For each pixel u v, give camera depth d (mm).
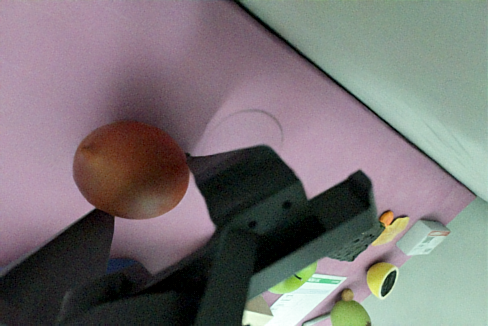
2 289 82
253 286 77
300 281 265
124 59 146
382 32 69
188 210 233
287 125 222
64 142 158
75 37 132
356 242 370
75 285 108
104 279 67
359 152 286
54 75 137
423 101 109
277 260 76
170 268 74
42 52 130
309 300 491
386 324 660
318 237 77
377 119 267
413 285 639
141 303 59
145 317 56
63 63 136
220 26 156
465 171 264
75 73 141
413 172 365
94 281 65
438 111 109
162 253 252
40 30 125
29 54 128
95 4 128
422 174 380
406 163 342
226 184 82
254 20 163
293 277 265
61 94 143
